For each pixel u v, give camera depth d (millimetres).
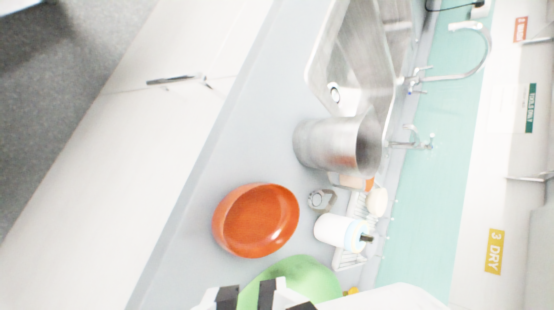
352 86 743
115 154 370
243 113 244
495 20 891
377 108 767
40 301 302
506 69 804
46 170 535
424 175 789
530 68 770
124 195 308
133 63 510
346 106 728
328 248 492
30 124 504
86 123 499
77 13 538
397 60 807
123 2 605
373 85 770
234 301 95
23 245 399
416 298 106
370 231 562
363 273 746
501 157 712
